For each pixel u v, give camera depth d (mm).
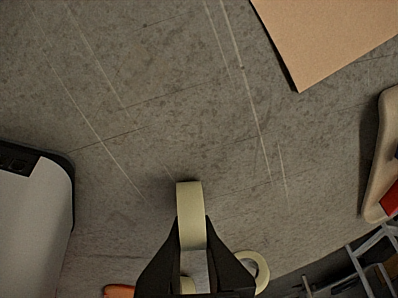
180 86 159
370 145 209
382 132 176
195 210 170
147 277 135
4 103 148
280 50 146
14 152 159
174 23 135
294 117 182
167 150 188
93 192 208
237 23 138
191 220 168
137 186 208
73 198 201
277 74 160
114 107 162
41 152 169
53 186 159
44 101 152
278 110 177
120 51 141
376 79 167
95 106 160
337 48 146
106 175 197
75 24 126
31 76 140
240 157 200
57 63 139
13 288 95
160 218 237
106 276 310
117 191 210
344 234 309
